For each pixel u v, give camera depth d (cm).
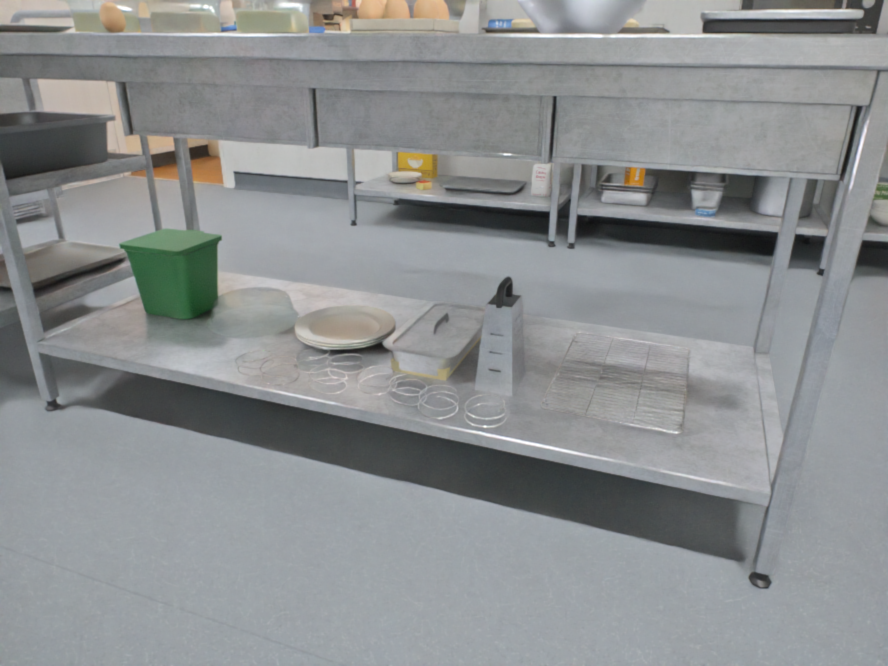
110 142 463.6
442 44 99.7
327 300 193.1
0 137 178.4
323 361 155.4
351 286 265.0
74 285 197.1
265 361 148.2
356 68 108.8
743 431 128.5
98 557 123.2
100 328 172.3
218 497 140.0
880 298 257.9
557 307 245.5
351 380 146.7
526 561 123.3
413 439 161.5
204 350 160.4
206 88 124.5
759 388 145.2
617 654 104.5
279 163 428.8
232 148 437.2
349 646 105.4
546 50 94.8
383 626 109.1
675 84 93.2
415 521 133.5
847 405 179.2
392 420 133.4
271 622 109.7
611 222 365.8
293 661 102.7
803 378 101.9
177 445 158.1
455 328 158.4
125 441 159.5
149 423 167.2
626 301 252.1
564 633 108.2
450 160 387.4
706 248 321.3
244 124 124.4
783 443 108.4
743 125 95.3
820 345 99.2
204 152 574.2
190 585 117.0
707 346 165.4
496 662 102.9
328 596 115.0
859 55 82.2
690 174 317.8
